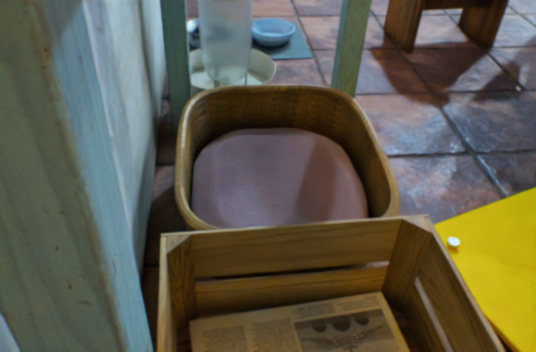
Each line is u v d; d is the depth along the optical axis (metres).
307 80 1.226
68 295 0.179
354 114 0.904
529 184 0.933
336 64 0.974
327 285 0.671
